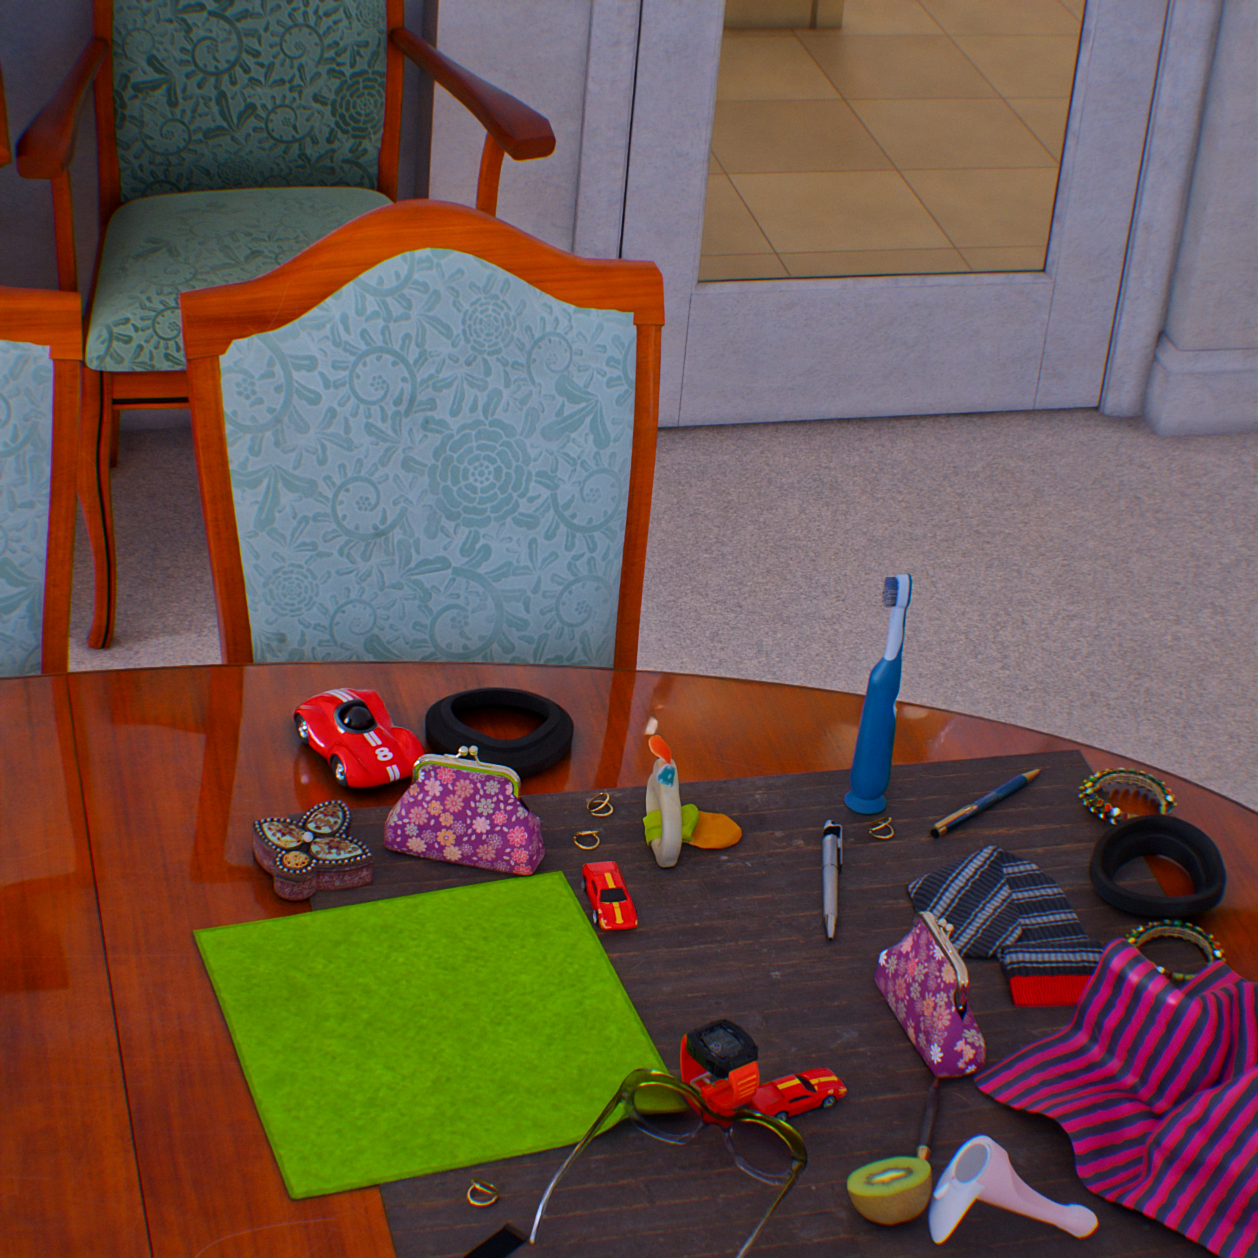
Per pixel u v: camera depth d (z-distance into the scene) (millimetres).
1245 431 4539
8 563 2517
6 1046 2038
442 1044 2077
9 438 2484
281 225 3729
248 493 2547
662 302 2624
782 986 2164
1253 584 4152
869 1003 2154
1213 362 4457
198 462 2550
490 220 2572
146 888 2203
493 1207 1944
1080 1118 2024
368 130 3897
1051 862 2317
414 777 2234
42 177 3428
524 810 2232
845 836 2327
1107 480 4373
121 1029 2065
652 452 2660
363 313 2529
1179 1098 2062
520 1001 2123
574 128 4064
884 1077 2086
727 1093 2024
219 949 2146
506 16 3943
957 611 4028
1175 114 4262
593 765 2384
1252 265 4385
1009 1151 2028
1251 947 2243
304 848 2215
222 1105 2008
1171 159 4303
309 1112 2006
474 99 3637
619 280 2608
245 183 3908
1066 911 2258
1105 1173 2011
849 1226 1954
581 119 4059
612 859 2279
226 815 2288
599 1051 2084
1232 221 4331
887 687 2288
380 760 2324
